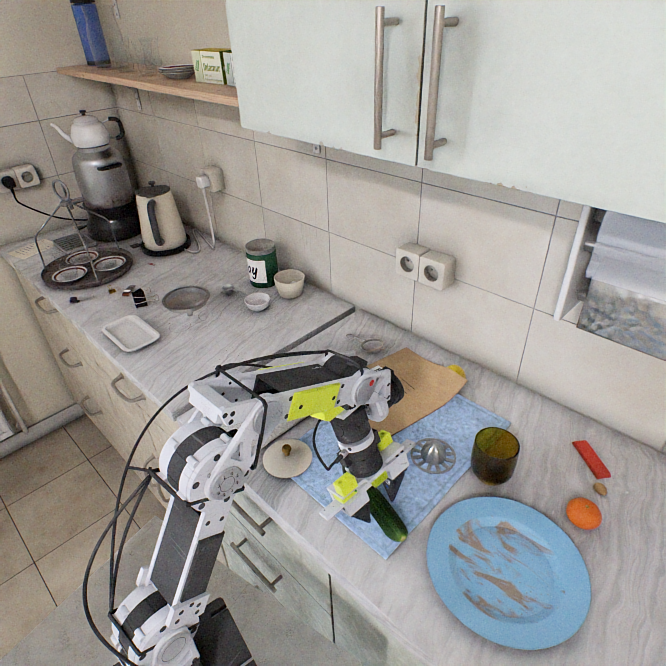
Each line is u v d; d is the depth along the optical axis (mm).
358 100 683
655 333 766
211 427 557
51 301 1514
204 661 690
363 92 671
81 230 1952
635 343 794
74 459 2144
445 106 594
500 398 1075
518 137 547
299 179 1351
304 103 759
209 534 563
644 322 771
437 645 676
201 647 705
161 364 1217
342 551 794
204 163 1669
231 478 537
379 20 567
